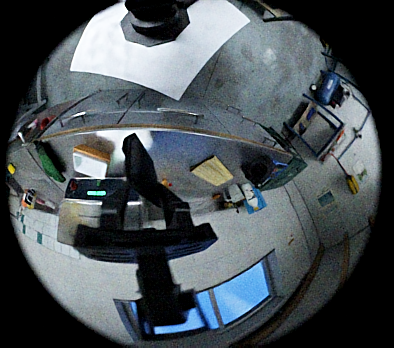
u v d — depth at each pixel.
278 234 0.813
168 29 0.107
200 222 0.741
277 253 0.668
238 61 0.608
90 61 0.101
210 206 0.824
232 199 0.721
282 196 1.226
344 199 0.534
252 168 0.463
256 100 1.008
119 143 0.247
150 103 0.429
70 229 0.159
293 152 0.899
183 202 0.125
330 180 0.858
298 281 0.409
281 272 0.526
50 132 0.147
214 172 0.470
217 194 0.701
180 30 0.117
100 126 0.208
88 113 0.270
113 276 0.328
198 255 0.582
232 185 0.668
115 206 0.083
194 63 0.233
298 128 1.221
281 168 0.622
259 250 0.675
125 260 0.074
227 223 0.787
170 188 0.515
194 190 0.594
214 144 0.340
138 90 0.596
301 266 0.548
